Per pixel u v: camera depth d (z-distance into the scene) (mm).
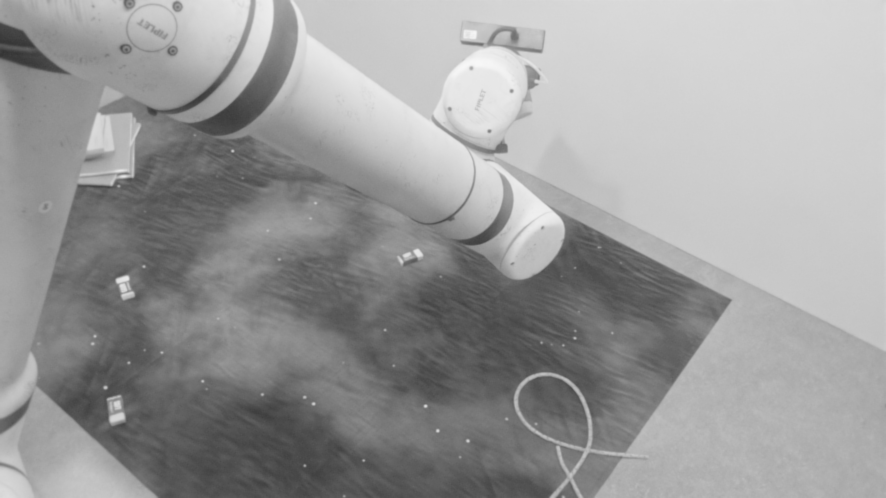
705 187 1377
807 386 1264
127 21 474
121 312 1285
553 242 961
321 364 1233
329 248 1426
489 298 1360
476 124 957
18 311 731
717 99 1272
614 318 1345
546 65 1450
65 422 1130
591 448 1153
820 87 1158
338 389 1201
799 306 1389
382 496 1076
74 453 1095
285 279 1363
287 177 1567
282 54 565
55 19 470
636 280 1416
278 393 1188
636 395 1228
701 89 1280
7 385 783
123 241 1406
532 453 1140
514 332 1307
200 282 1345
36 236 693
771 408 1228
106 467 1082
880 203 1196
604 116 1430
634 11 1279
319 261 1400
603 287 1398
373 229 1471
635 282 1412
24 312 739
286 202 1512
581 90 1431
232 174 1563
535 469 1121
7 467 808
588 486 1107
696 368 1277
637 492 1106
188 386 1187
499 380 1233
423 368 1240
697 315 1362
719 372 1274
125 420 1137
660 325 1340
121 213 1459
